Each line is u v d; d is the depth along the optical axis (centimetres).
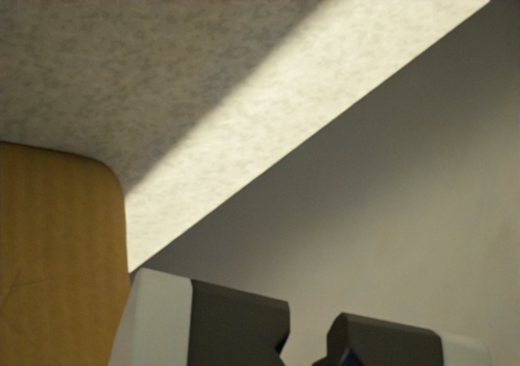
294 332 37.5
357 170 37.2
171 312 12.1
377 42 31.0
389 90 37.0
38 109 31.4
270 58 31.0
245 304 12.5
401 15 30.3
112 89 31.1
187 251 42.4
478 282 32.8
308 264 37.8
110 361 13.3
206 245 41.7
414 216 35.1
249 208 40.5
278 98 32.4
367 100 37.6
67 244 31.4
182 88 31.5
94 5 28.5
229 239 40.9
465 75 34.9
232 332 12.2
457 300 33.2
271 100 32.4
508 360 31.5
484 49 34.6
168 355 11.7
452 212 34.1
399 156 36.1
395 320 34.7
